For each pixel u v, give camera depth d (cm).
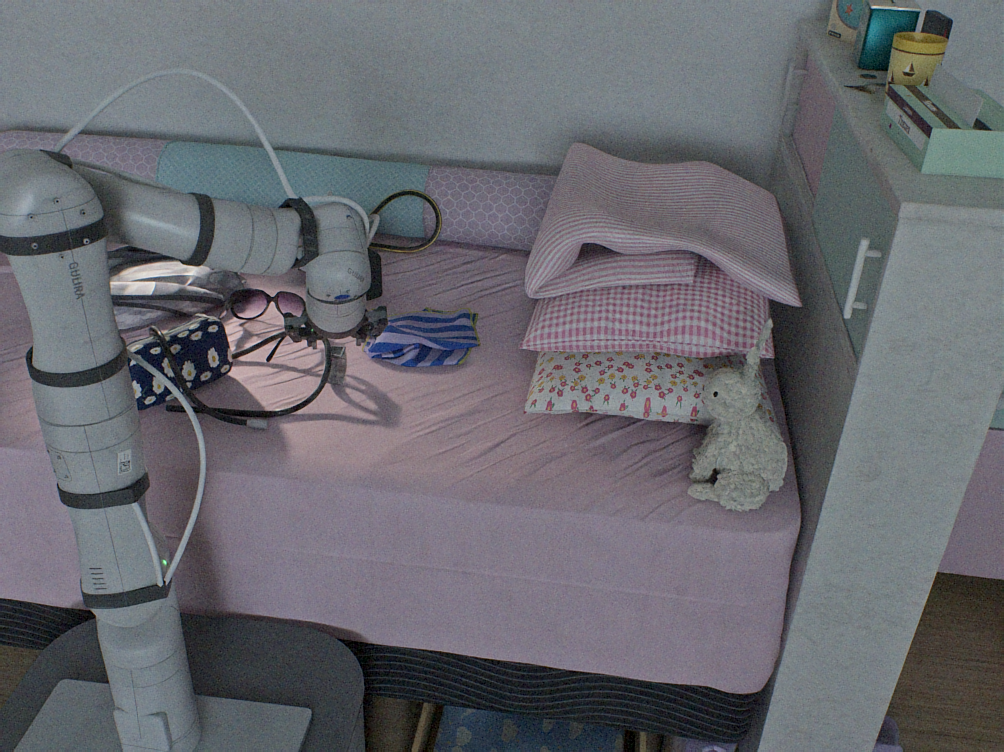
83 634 144.5
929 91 121.3
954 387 114.0
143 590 107.7
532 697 151.8
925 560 127.4
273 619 149.9
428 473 136.0
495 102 202.2
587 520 131.7
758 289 137.3
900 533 125.7
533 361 163.0
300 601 146.6
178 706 121.5
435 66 200.1
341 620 147.8
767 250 146.8
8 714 132.0
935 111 113.8
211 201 98.5
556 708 152.3
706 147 201.1
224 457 137.8
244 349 160.1
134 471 101.9
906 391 115.1
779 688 142.8
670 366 145.2
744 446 128.5
